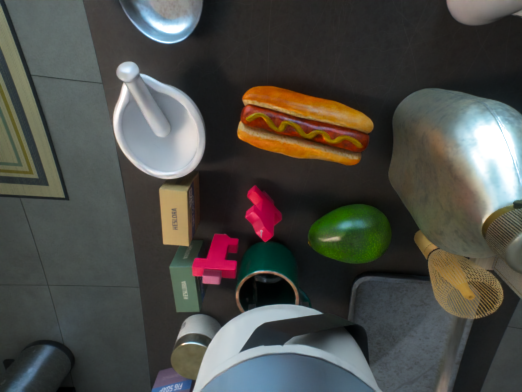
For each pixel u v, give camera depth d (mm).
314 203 427
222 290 505
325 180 412
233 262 396
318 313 144
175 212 380
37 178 1359
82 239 1483
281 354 95
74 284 1598
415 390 552
